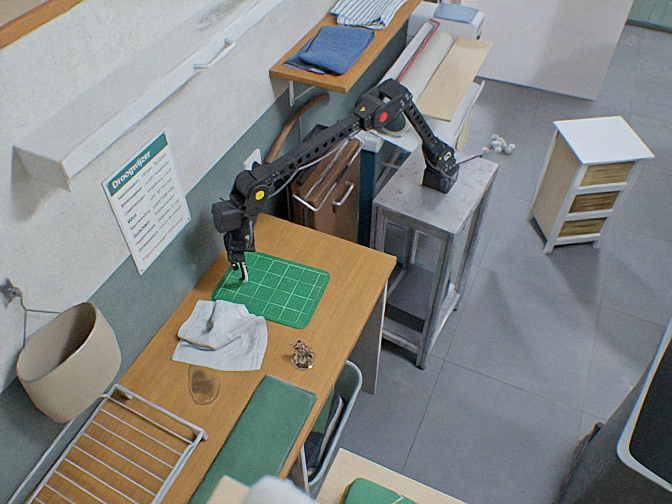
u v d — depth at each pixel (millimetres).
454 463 2102
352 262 1637
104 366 1132
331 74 1561
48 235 1019
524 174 3249
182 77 1062
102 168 1096
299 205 1815
